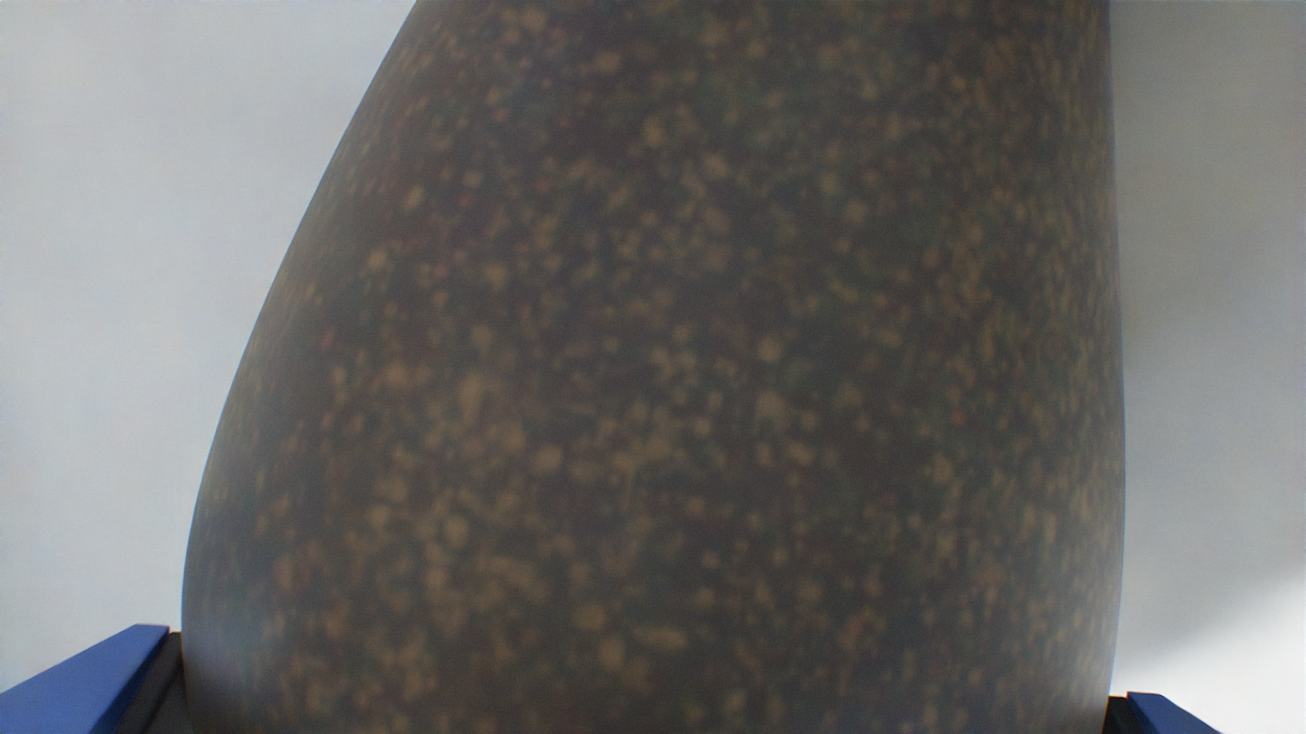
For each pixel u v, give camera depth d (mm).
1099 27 92
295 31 141
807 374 79
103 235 152
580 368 78
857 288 80
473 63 83
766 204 79
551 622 77
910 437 80
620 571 77
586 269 79
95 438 158
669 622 77
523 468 78
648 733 77
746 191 79
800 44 81
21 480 162
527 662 77
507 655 77
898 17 82
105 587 162
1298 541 129
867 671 79
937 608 81
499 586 77
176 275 151
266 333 92
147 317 153
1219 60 121
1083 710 92
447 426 79
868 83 81
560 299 79
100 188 151
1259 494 128
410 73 87
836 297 79
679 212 79
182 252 150
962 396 81
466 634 77
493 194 80
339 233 86
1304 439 126
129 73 147
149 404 155
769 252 79
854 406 79
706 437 78
